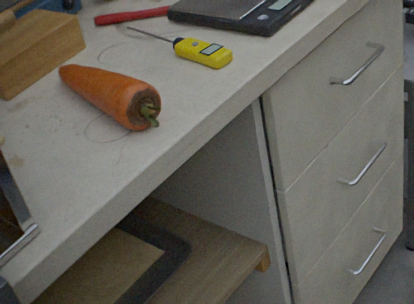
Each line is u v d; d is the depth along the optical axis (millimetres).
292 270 1146
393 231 1568
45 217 633
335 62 1060
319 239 1190
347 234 1305
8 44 876
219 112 780
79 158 715
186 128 740
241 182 1039
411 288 1624
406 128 1788
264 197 1026
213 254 1095
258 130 947
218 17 935
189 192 1151
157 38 927
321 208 1161
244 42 905
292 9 937
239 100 811
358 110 1196
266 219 1059
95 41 977
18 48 857
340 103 1117
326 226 1202
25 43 868
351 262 1370
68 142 746
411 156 1541
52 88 866
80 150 728
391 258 1720
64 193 664
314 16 951
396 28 1252
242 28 915
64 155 724
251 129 947
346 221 1282
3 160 561
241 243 1110
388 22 1210
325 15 951
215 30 950
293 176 1036
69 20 916
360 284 1462
